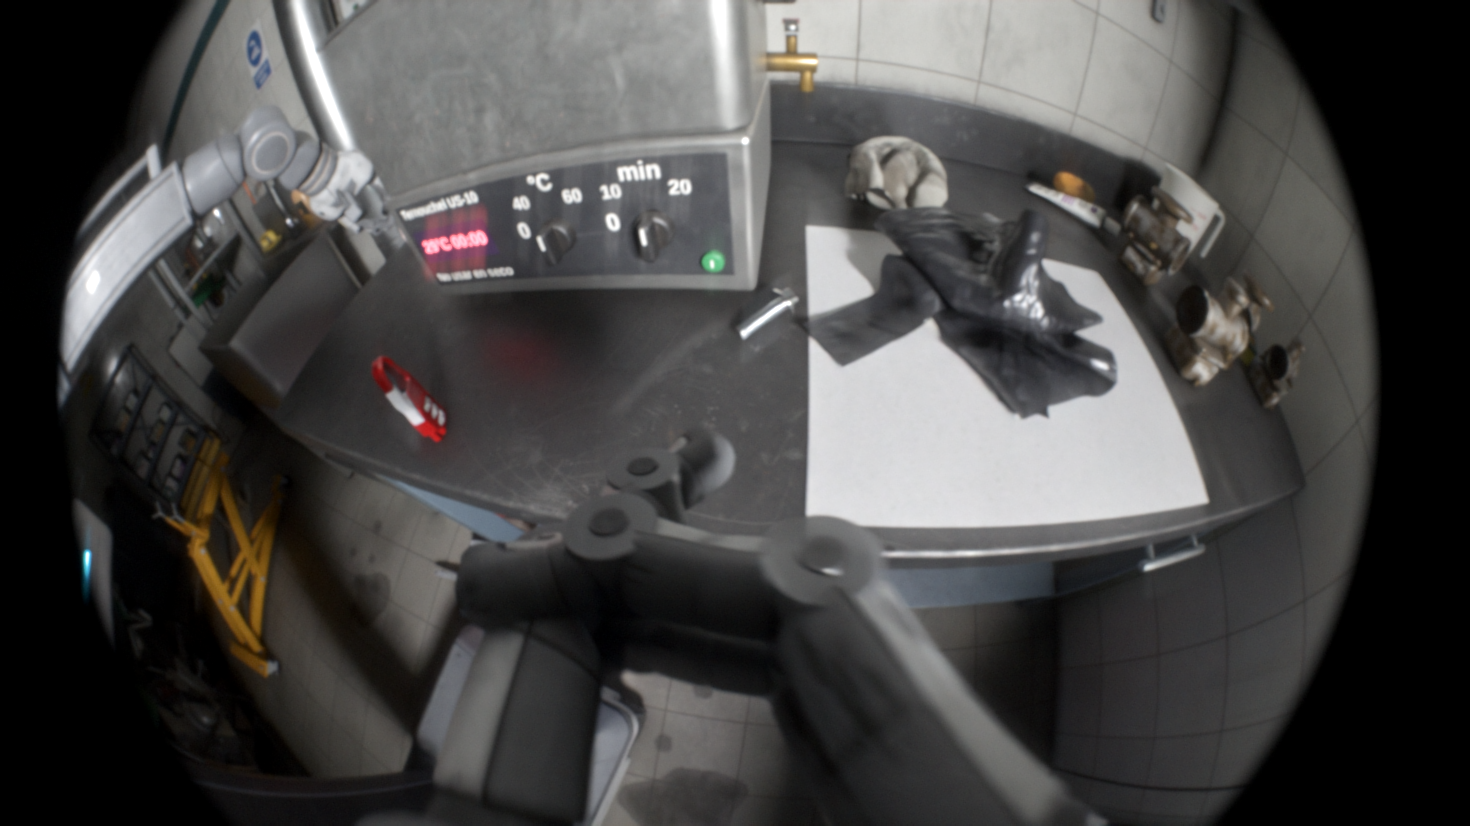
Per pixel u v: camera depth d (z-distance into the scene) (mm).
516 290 321
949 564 192
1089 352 209
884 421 229
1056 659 655
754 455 224
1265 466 127
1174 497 156
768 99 347
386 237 627
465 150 208
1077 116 367
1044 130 403
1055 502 180
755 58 190
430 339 318
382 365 191
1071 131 393
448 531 1048
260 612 704
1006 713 607
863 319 278
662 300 314
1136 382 222
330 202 266
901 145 408
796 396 247
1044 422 214
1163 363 230
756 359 268
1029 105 392
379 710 644
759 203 276
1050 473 192
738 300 306
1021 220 205
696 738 695
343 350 333
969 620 791
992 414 223
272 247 677
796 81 460
